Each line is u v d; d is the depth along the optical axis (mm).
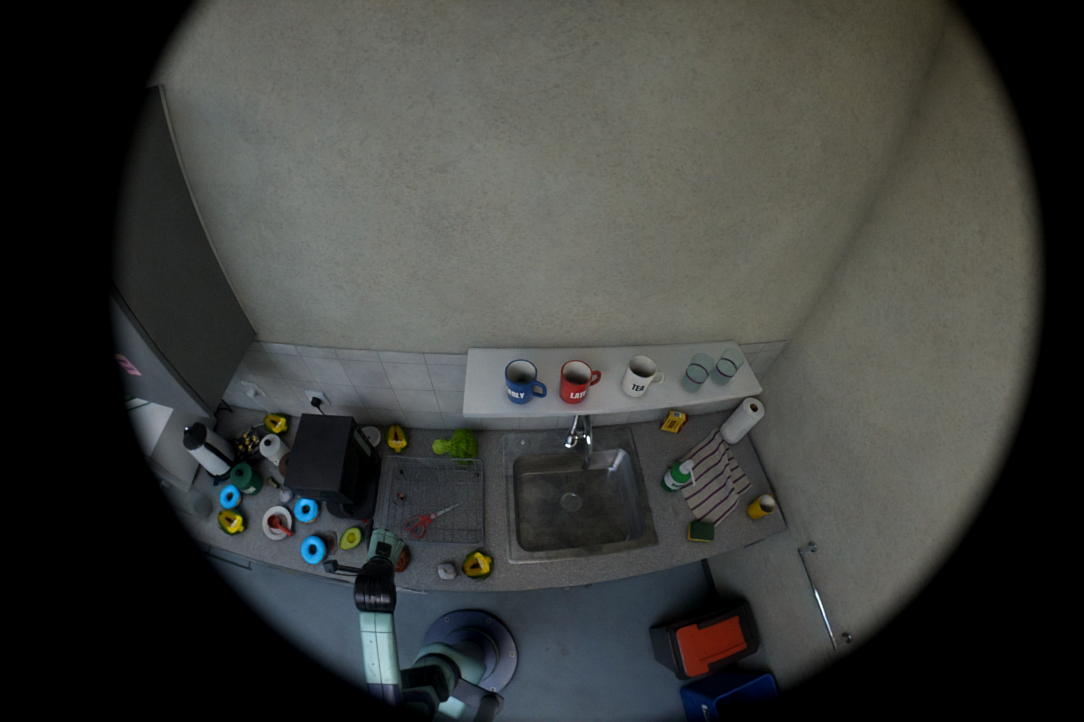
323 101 525
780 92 637
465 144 636
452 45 518
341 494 737
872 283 875
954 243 598
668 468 1255
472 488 1097
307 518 822
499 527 1000
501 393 882
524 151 664
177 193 491
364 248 738
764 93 637
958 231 585
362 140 590
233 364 703
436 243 762
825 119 683
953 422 549
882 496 708
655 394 942
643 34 549
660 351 1076
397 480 1057
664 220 811
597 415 1326
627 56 573
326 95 520
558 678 1041
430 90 561
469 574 809
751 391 979
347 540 814
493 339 982
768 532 1032
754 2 516
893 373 769
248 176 569
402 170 645
